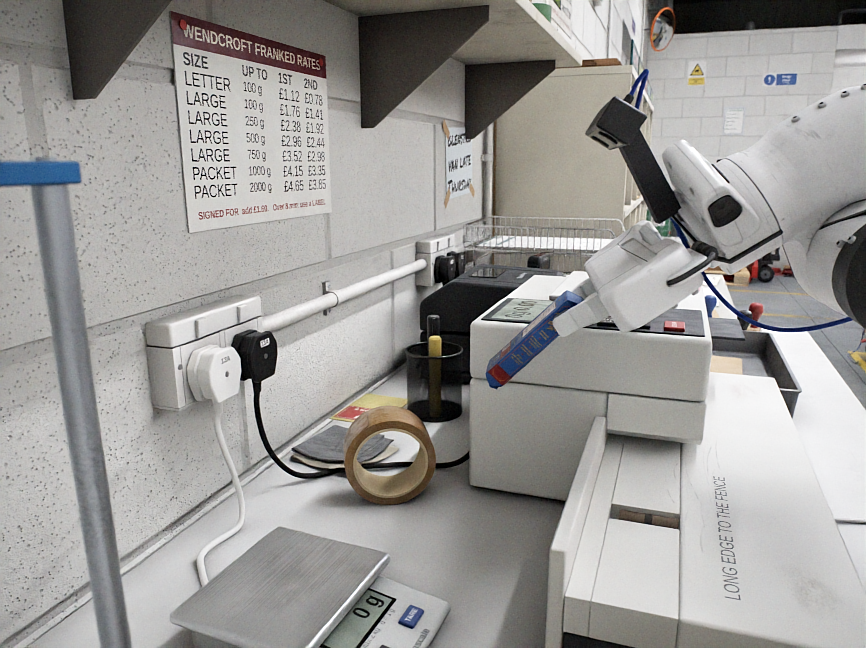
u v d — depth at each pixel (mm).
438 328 990
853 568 479
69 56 520
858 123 495
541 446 716
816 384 1109
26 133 492
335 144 941
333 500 739
